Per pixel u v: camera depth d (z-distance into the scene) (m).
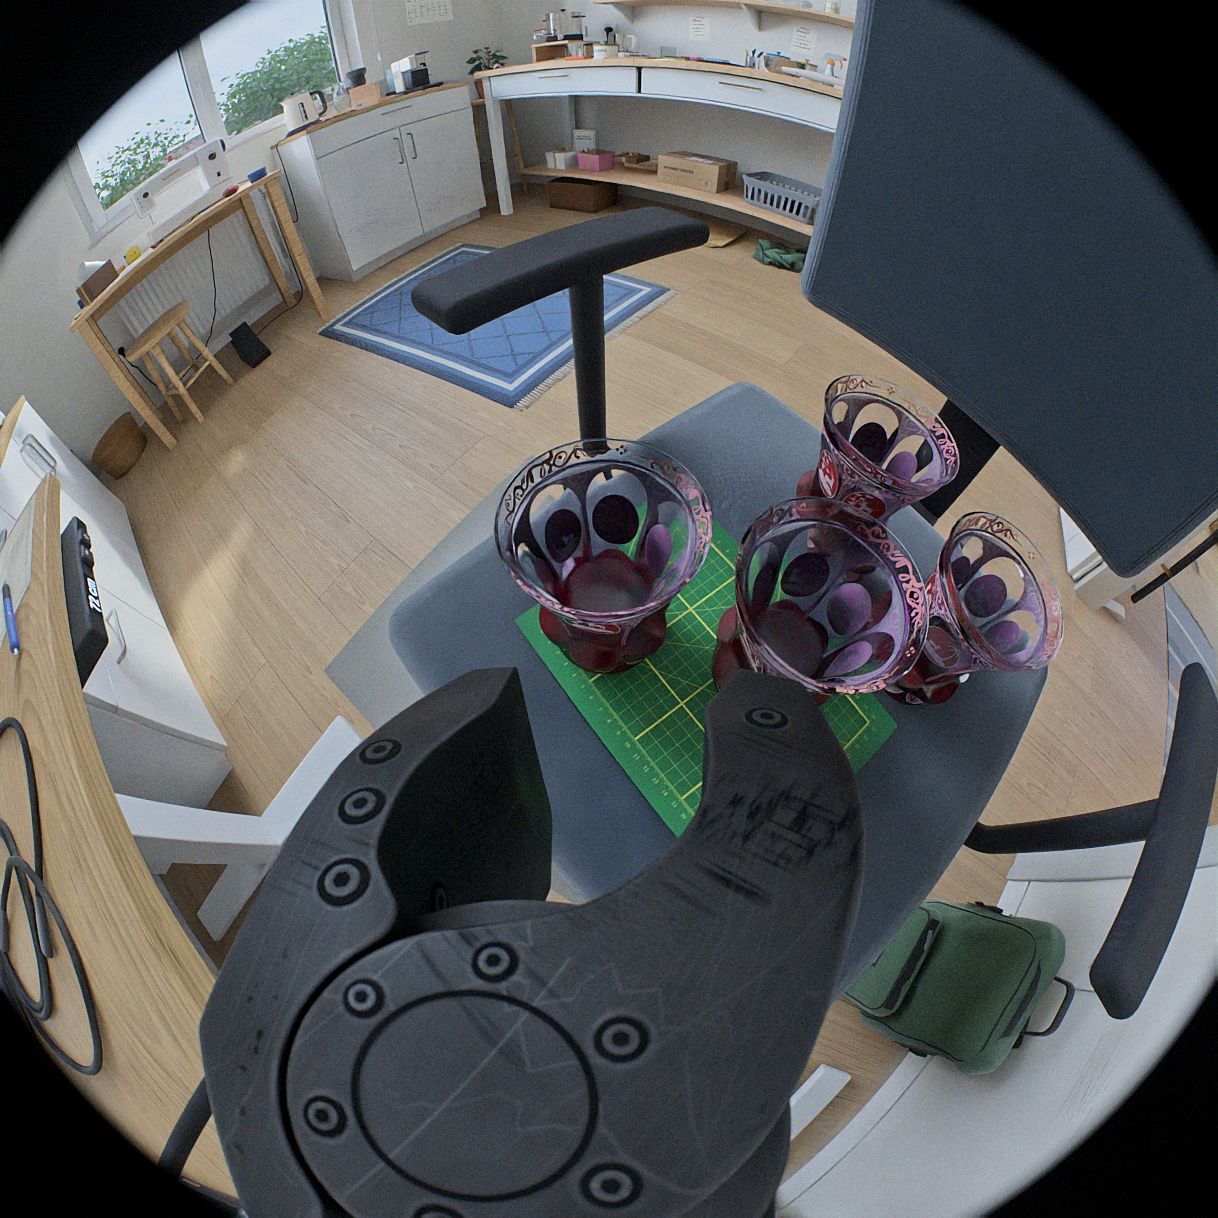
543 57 1.105
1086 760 0.741
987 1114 0.233
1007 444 0.279
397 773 0.071
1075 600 0.925
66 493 0.625
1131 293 0.104
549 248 0.261
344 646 0.905
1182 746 0.118
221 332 1.486
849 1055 0.545
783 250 1.584
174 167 0.550
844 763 0.067
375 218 1.420
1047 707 0.809
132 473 1.219
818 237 0.291
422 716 0.091
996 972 0.348
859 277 0.291
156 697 0.605
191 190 0.812
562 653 0.331
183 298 1.136
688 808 0.287
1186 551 1.028
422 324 1.381
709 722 0.082
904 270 0.253
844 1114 0.475
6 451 0.351
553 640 0.300
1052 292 0.162
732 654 0.290
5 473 0.337
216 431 1.245
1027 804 0.722
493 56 1.113
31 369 0.627
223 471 1.150
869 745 0.298
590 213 1.835
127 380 0.899
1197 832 0.086
